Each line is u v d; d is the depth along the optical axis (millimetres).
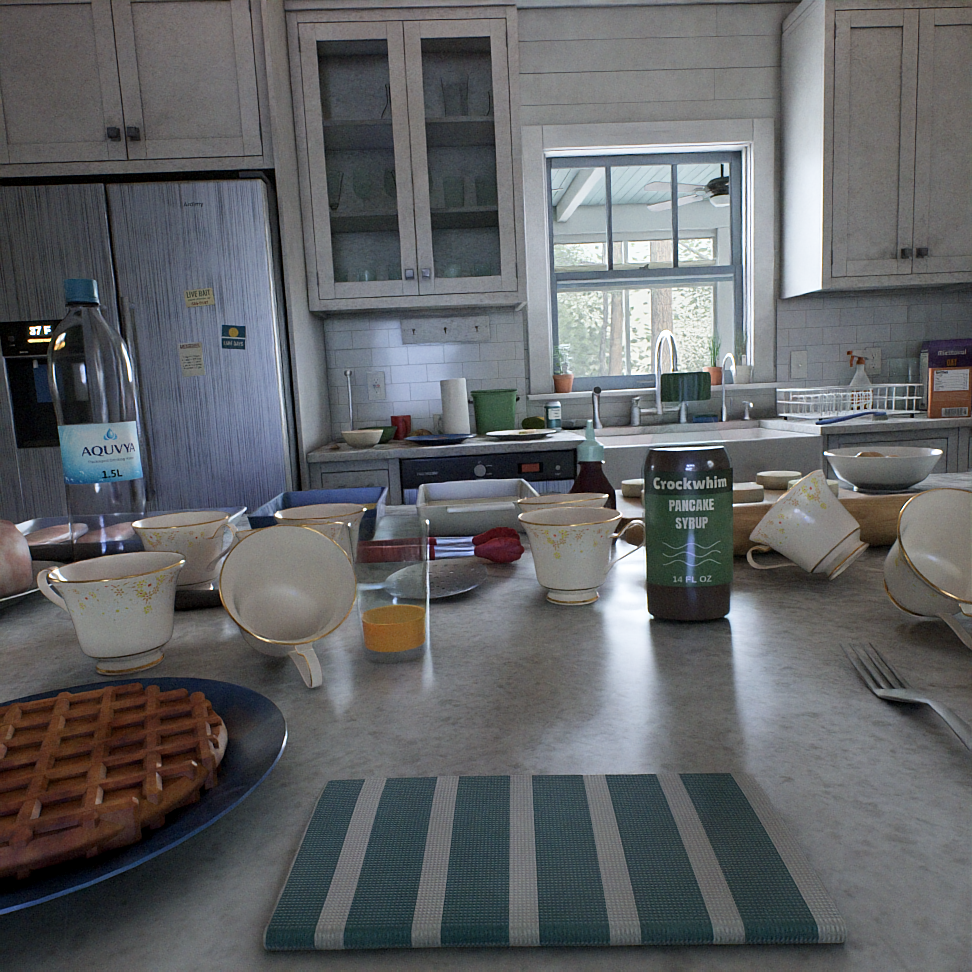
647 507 603
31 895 280
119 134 2353
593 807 336
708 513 585
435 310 3081
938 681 470
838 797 349
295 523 738
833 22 2720
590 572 656
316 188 2688
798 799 349
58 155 2354
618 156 3154
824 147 2778
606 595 693
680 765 384
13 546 748
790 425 2830
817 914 263
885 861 302
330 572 562
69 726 406
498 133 2701
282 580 586
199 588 756
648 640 569
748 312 3208
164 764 359
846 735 407
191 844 337
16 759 363
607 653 546
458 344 3129
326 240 2714
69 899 304
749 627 587
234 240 2221
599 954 261
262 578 574
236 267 2231
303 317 2624
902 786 355
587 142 3040
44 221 2182
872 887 287
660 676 500
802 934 258
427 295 2763
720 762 385
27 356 2231
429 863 302
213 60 2351
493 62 2667
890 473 1142
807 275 2946
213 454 2301
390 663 548
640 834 315
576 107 3039
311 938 267
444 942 265
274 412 2295
